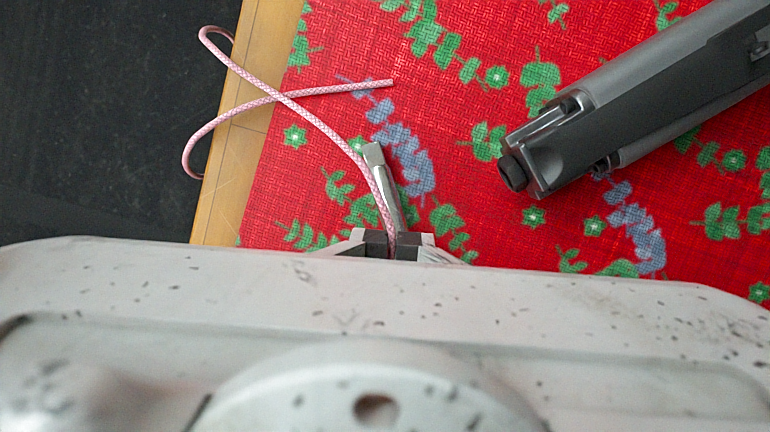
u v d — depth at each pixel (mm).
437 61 193
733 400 74
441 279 104
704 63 145
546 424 63
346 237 204
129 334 78
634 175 200
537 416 60
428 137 197
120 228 1157
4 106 1112
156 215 1152
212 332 81
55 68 1099
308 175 200
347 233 203
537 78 194
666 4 189
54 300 83
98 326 80
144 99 1110
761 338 89
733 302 104
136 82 1104
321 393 52
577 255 205
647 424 63
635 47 171
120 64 1098
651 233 204
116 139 1124
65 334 77
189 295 88
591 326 89
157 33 1087
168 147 1127
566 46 192
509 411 53
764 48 133
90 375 51
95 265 98
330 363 52
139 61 1097
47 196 1145
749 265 206
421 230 203
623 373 78
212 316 82
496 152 198
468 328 85
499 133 197
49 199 1146
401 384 51
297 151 198
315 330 80
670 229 203
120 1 1077
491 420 53
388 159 199
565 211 202
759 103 195
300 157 198
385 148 198
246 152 201
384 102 195
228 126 199
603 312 95
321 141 197
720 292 109
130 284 91
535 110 196
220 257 106
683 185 201
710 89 146
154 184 1141
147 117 1116
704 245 205
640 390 74
